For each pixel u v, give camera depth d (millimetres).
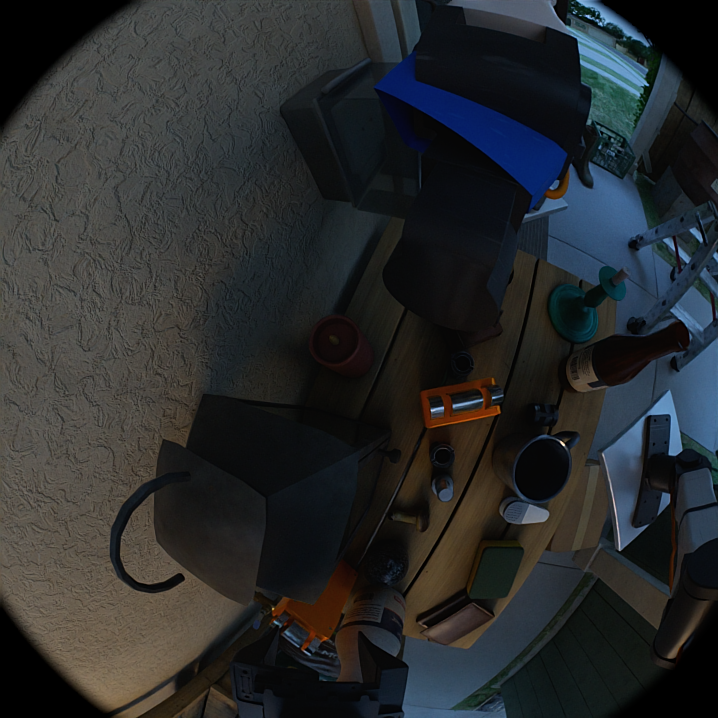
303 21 90
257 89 125
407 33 169
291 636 174
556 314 346
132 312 137
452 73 57
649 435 258
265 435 157
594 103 1166
